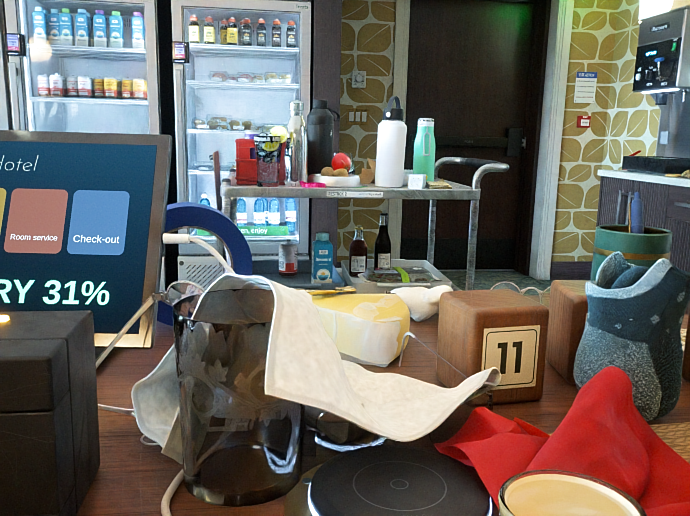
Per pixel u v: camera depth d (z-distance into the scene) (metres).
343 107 4.658
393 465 0.357
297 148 1.977
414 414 0.372
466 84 5.082
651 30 3.410
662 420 0.455
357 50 4.595
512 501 0.244
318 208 3.850
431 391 0.456
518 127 5.202
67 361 0.311
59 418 0.297
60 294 0.508
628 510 0.240
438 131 5.123
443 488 0.335
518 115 5.183
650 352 0.427
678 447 0.406
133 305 0.506
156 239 0.518
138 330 0.502
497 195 5.287
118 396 0.472
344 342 0.568
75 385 0.323
